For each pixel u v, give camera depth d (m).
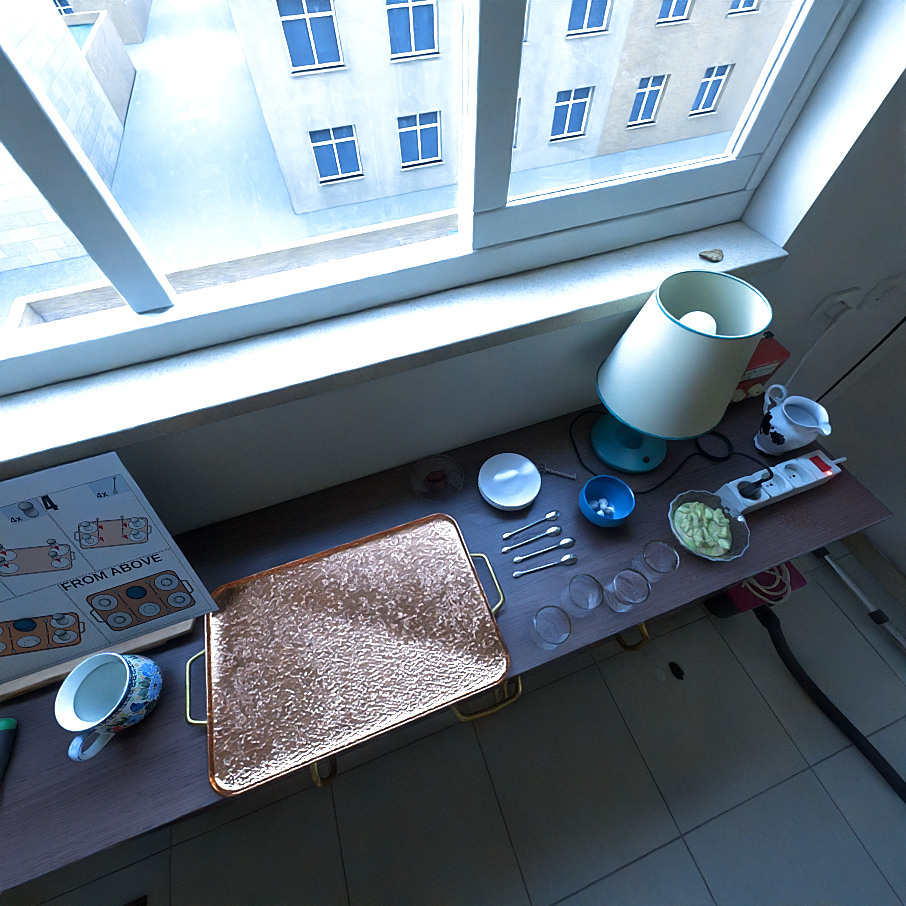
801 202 0.662
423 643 0.645
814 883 1.082
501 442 0.860
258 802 1.198
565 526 0.753
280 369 0.571
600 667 1.372
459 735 1.277
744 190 0.715
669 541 0.733
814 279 0.821
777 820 1.152
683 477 0.804
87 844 0.526
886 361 1.305
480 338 0.606
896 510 1.398
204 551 0.741
